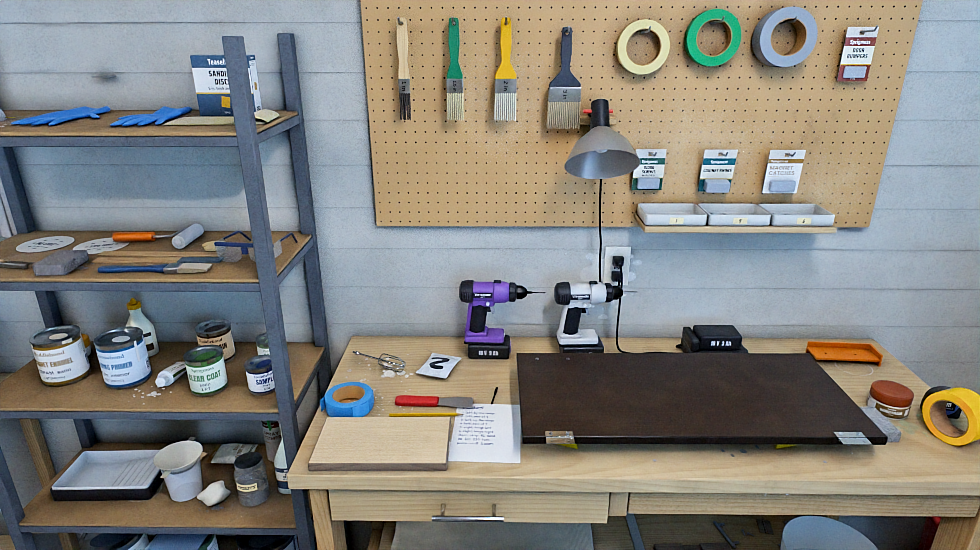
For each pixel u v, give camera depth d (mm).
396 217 1645
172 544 1807
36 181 1649
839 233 1667
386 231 1685
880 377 1585
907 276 1709
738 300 1746
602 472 1253
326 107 1564
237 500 1714
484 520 1249
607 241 1685
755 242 1679
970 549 1330
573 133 1555
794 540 1692
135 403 1519
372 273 1732
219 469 1833
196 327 1678
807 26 1398
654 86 1510
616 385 1425
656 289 1738
